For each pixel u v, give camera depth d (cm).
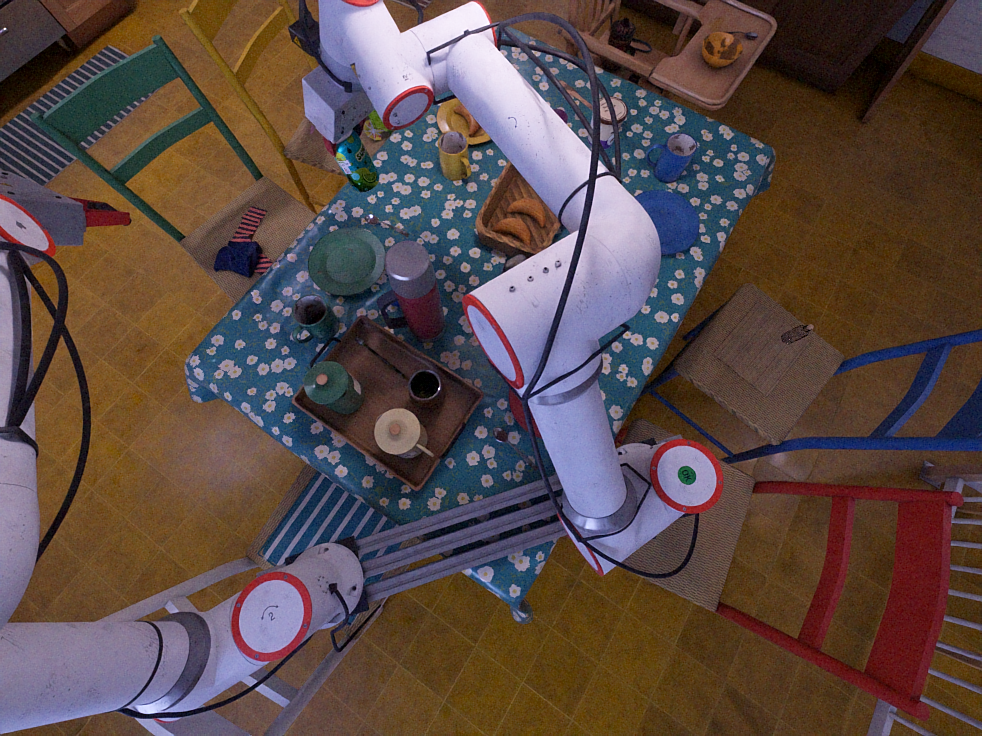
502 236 97.6
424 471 87.7
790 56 213.2
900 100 219.3
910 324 180.6
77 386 172.9
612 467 54.2
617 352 96.3
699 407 169.7
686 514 78.5
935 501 75.2
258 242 140.4
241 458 163.9
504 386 93.9
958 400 170.3
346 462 88.5
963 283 186.6
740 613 99.7
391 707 139.0
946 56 213.2
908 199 200.3
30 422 35.7
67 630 42.4
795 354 127.5
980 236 194.0
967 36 203.9
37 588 150.1
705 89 122.1
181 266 190.0
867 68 226.3
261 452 164.6
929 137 211.8
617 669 142.2
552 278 38.7
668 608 147.7
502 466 88.6
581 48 36.1
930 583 71.3
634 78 146.7
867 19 187.3
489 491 87.1
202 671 54.7
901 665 68.6
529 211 105.0
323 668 90.2
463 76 51.3
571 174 45.2
